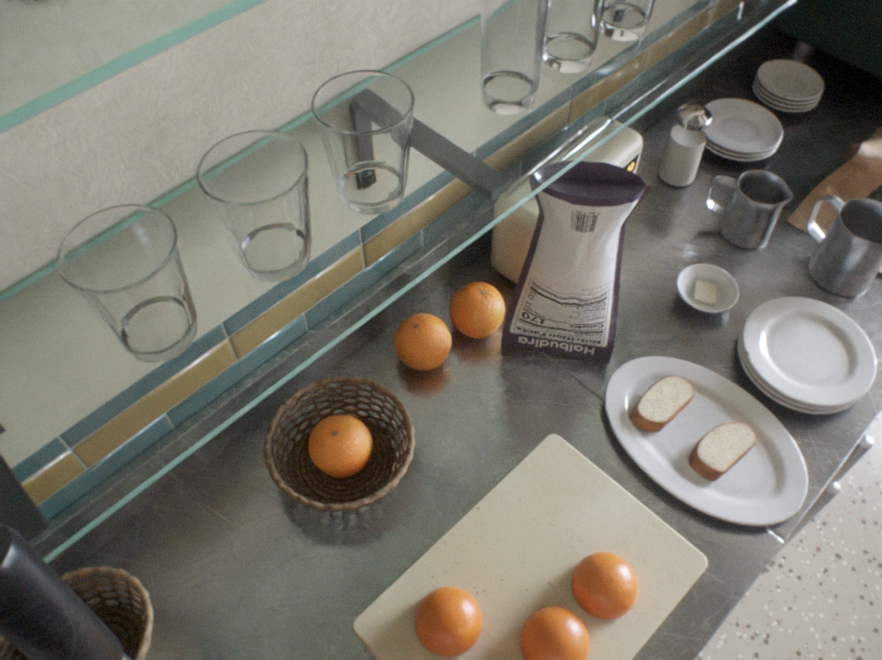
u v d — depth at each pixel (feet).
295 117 2.386
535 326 3.204
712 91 4.552
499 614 2.683
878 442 6.408
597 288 2.849
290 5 2.113
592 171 2.646
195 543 2.904
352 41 2.367
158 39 1.049
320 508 2.787
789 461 3.034
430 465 3.097
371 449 2.990
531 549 2.824
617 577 2.636
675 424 3.163
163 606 2.760
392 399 3.066
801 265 3.722
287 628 2.714
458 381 3.335
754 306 3.571
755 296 3.607
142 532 2.930
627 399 3.226
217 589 2.798
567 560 2.797
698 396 3.243
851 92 4.554
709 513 2.902
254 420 3.158
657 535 2.850
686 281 3.606
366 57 2.454
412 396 3.292
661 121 4.382
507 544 2.836
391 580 2.817
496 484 2.987
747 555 2.858
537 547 2.828
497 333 3.488
